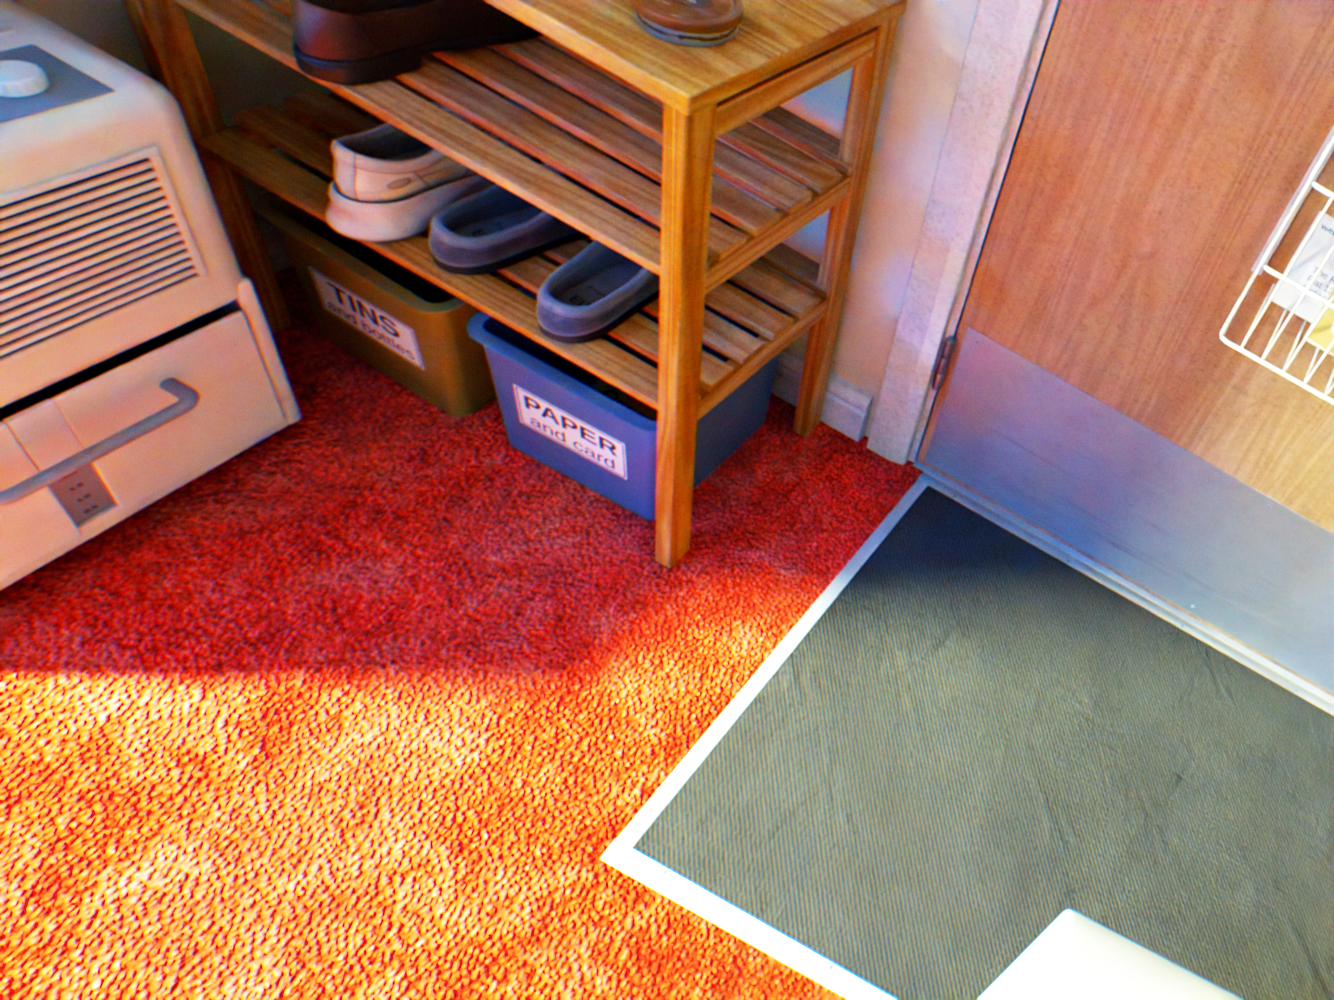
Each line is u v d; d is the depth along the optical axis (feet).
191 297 2.832
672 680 3.406
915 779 3.485
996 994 1.171
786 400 4.405
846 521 4.107
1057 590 4.266
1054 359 3.775
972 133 3.222
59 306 2.513
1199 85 2.917
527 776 3.047
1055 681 3.963
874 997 2.995
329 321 3.650
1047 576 4.296
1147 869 3.587
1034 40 2.999
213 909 2.574
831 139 3.371
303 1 2.531
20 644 2.790
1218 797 3.893
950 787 3.513
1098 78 3.013
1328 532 3.824
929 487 4.376
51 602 2.883
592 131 2.943
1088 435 3.954
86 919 2.472
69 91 2.375
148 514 3.134
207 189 2.729
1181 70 2.908
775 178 3.119
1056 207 3.351
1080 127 3.136
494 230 3.241
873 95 3.161
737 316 3.449
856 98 3.142
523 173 2.723
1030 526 4.455
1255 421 3.620
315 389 3.618
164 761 2.738
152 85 2.499
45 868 2.506
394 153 3.170
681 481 3.359
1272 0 2.699
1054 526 4.371
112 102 2.419
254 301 3.024
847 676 3.644
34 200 2.343
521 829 2.949
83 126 2.371
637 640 3.452
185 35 2.897
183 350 2.890
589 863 2.957
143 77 2.501
